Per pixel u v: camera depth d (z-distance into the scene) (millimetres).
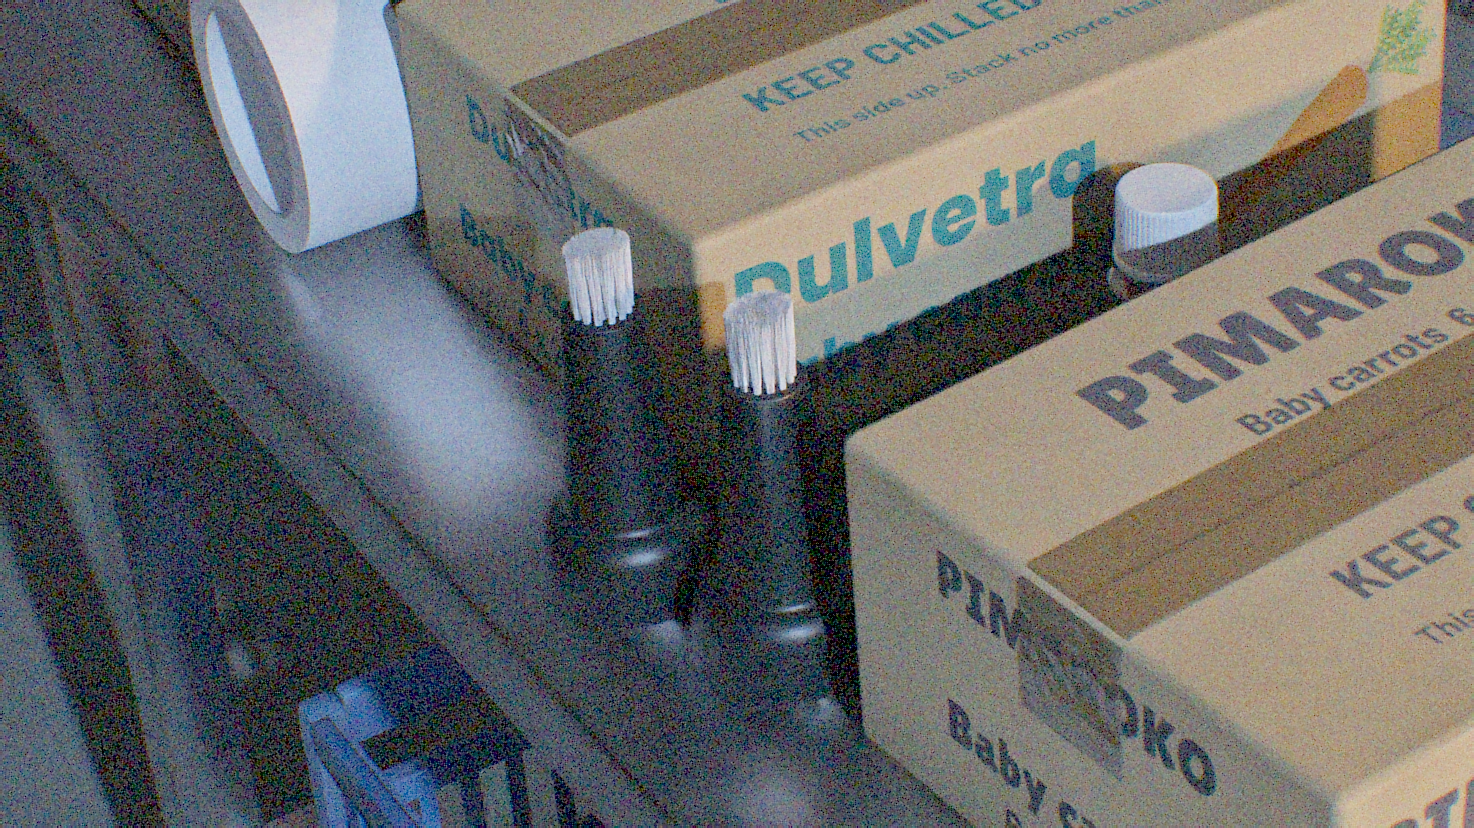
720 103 1111
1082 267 1137
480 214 1186
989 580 916
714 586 1041
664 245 1062
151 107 1363
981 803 970
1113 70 1108
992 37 1132
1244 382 961
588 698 1044
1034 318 1136
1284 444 935
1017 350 1139
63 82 1386
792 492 1009
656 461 1056
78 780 2177
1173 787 878
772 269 1064
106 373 1567
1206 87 1129
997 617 921
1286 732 840
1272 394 955
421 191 1240
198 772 1705
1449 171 1042
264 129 1285
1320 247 1014
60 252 1525
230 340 1225
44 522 2407
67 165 1336
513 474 1141
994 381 971
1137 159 1127
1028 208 1111
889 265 1090
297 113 1197
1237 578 889
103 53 1403
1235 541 902
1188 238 1075
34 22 1430
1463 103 2714
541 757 1822
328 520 2382
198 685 1680
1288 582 887
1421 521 903
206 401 2514
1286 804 836
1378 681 852
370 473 1148
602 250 1024
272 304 1238
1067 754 918
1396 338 973
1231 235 1169
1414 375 956
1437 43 1180
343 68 1203
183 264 1265
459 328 1216
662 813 1002
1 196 2778
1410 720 840
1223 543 902
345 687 1613
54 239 1523
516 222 1160
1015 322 1132
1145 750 883
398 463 1152
